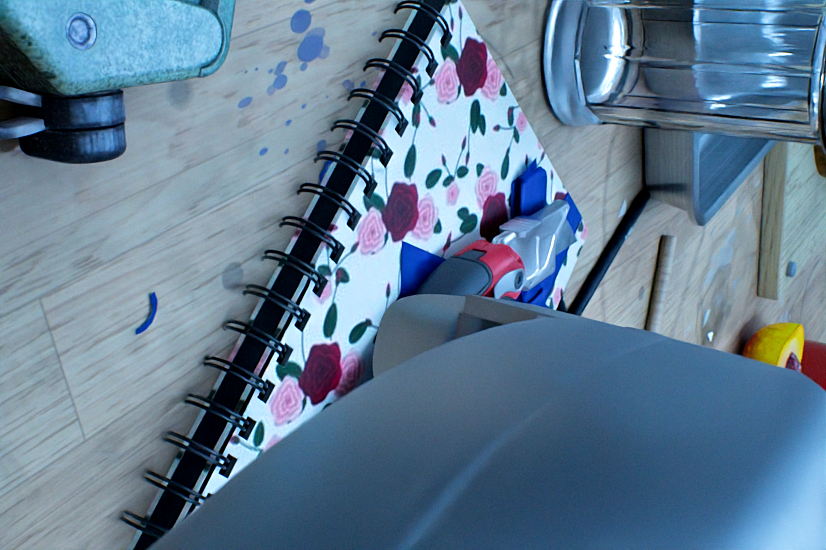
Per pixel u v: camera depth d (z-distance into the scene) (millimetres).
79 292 257
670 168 531
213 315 298
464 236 380
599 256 522
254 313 311
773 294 774
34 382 251
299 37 306
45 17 198
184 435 298
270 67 298
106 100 216
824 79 362
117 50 214
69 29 204
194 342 294
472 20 382
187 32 228
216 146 286
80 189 251
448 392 60
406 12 347
